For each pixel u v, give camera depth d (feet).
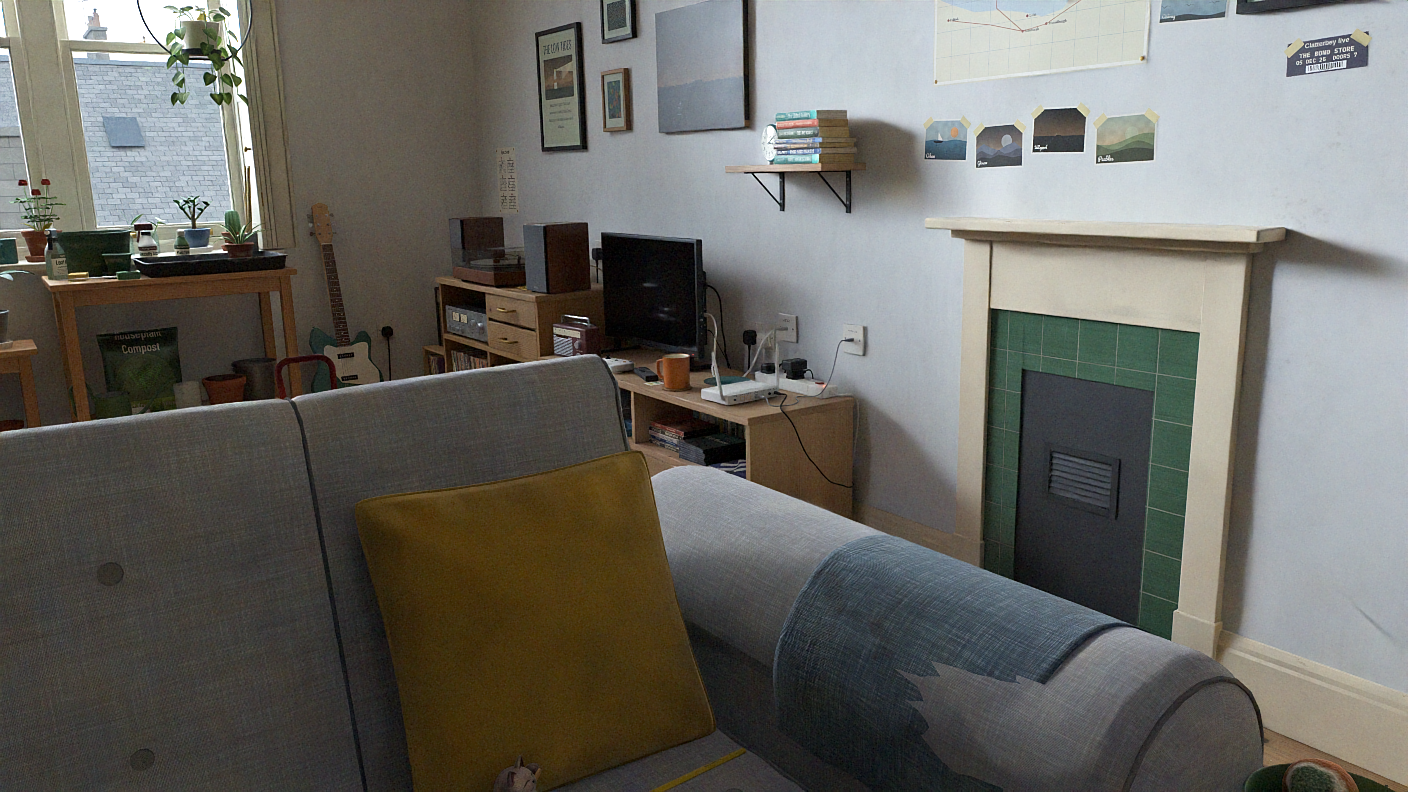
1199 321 7.047
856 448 10.156
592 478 4.385
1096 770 3.073
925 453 9.406
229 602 3.824
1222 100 6.778
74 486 3.593
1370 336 6.252
